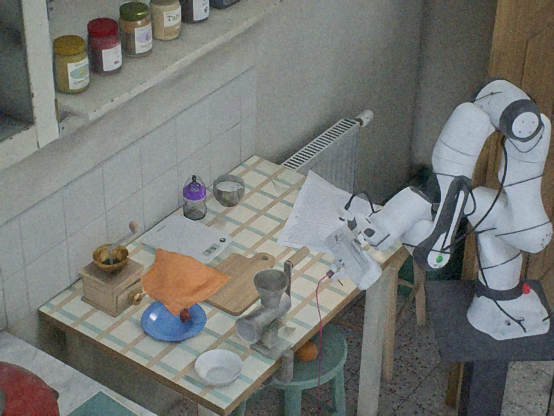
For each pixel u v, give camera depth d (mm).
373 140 4624
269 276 3116
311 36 3989
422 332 4422
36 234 3196
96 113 2871
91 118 2863
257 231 3610
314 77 4098
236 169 3874
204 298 3329
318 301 3355
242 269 3437
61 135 3139
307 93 4096
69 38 2900
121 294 3272
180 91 3502
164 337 3198
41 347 3390
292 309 3326
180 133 3567
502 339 3457
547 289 4414
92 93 2927
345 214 3130
